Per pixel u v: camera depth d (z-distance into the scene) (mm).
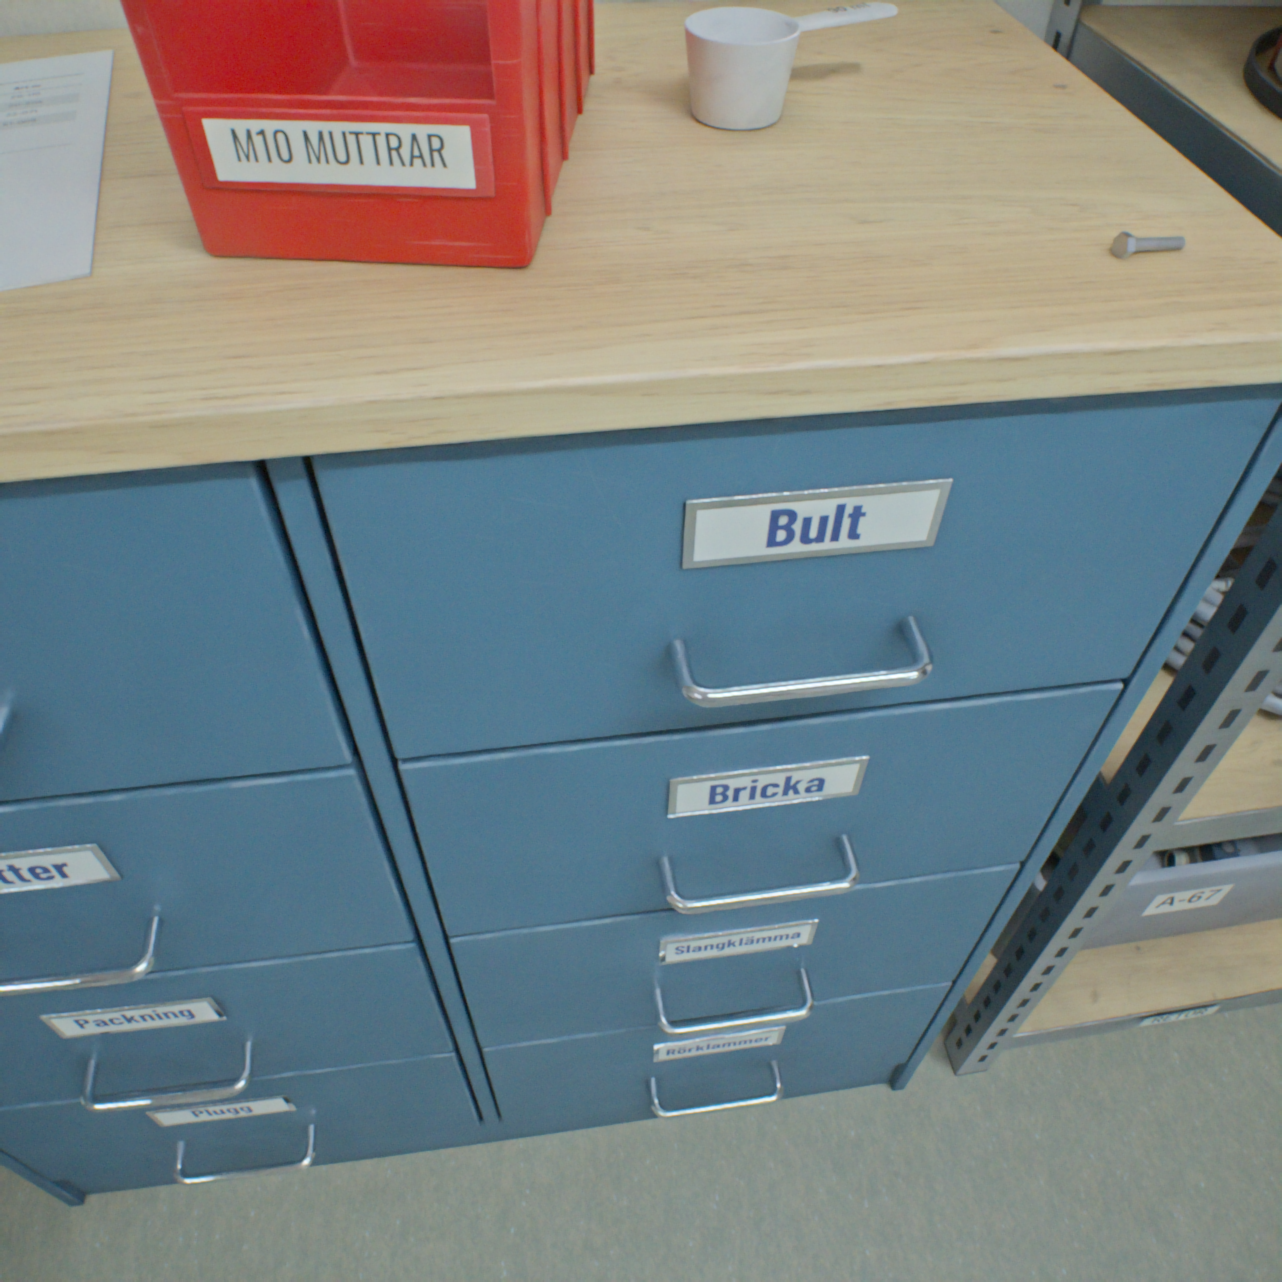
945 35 644
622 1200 1044
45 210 462
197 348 386
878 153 515
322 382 371
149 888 600
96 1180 1005
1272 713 821
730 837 653
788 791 618
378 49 574
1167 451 457
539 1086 943
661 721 551
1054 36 726
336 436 376
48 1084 791
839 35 639
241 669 474
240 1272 992
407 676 494
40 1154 903
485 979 756
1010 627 535
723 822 638
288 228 419
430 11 557
